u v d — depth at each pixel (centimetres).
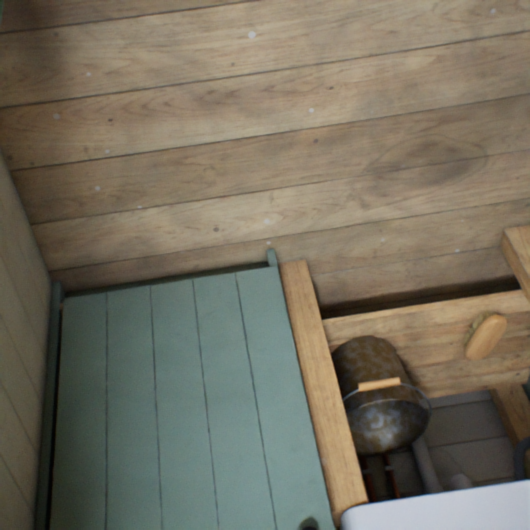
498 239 194.6
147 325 169.7
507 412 210.8
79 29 142.0
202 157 164.9
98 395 157.9
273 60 151.5
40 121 153.8
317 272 193.9
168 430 151.0
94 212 171.1
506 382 209.7
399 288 202.2
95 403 156.6
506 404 212.5
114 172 164.5
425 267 198.0
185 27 144.4
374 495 202.1
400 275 198.8
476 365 202.6
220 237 181.3
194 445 148.3
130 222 174.4
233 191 172.4
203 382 158.3
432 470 203.4
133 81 150.5
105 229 174.9
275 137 163.9
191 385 157.9
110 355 164.8
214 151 164.2
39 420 155.0
